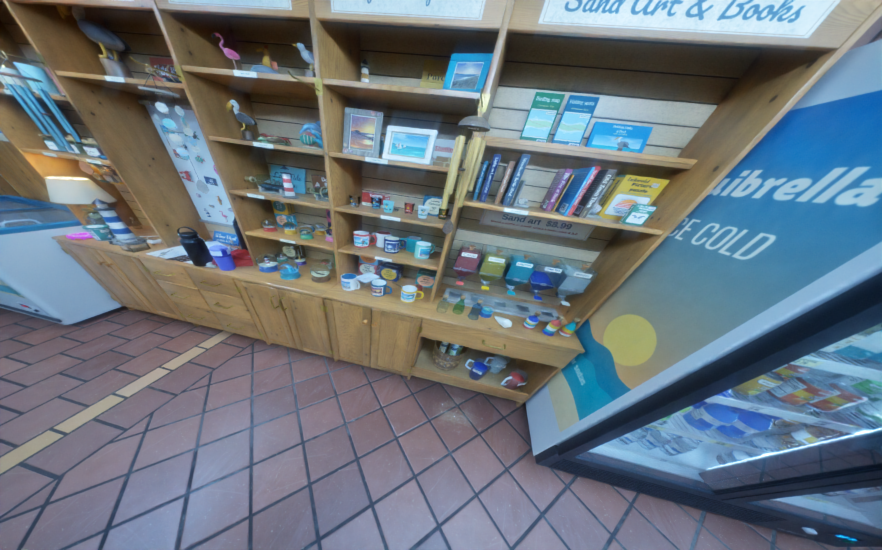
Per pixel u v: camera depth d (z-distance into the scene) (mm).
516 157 928
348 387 1408
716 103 726
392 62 831
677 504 1071
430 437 1203
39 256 1335
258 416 1193
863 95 453
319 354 1519
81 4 726
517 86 802
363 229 1293
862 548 1006
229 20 855
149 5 689
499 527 925
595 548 904
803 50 547
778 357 461
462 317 1104
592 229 1031
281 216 1271
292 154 1117
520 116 847
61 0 729
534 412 1269
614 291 964
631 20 519
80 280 1510
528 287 1296
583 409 912
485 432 1262
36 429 1028
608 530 958
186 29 759
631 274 901
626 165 859
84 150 1205
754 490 798
